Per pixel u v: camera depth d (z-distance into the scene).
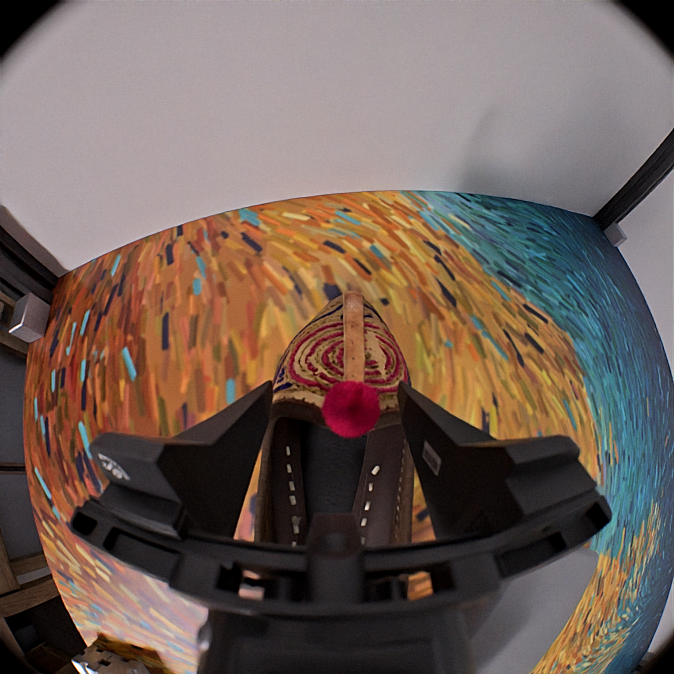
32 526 0.408
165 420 0.151
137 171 0.135
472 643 0.088
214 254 0.198
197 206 0.197
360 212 0.228
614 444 0.171
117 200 0.148
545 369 0.191
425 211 0.239
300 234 0.212
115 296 0.177
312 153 0.183
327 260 0.204
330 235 0.214
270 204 0.223
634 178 0.193
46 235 0.127
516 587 0.105
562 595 0.097
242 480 0.088
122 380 0.155
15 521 0.322
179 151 0.138
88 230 0.156
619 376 0.201
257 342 0.176
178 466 0.053
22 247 0.113
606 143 0.151
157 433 0.147
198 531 0.051
